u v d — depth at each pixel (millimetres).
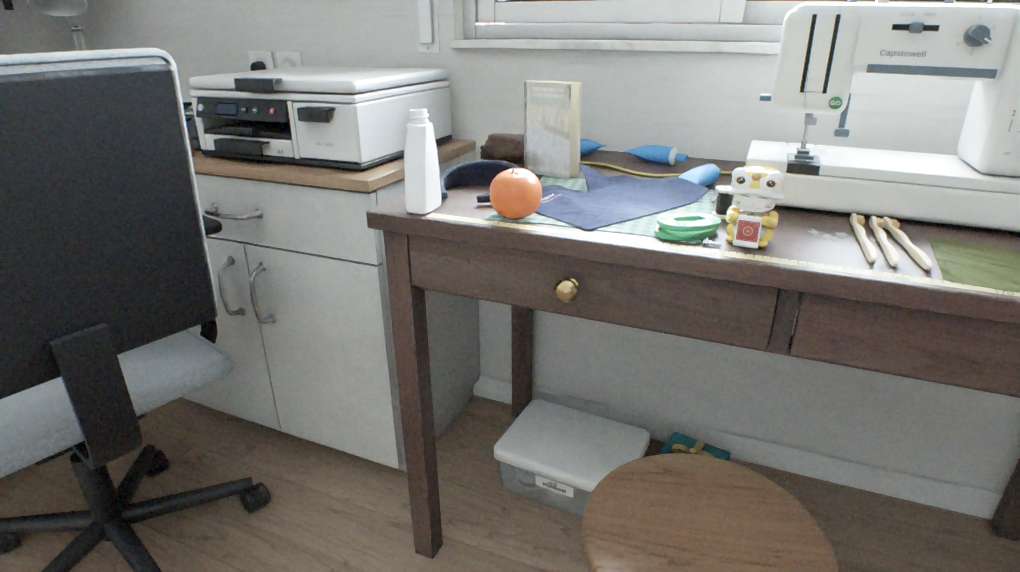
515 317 1506
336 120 1092
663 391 1489
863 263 687
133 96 753
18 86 654
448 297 1440
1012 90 729
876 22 776
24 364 752
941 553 1188
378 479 1408
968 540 1217
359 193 1095
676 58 1187
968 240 762
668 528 698
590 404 1578
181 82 1746
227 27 1602
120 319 834
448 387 1519
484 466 1450
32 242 716
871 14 776
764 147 953
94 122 728
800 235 779
